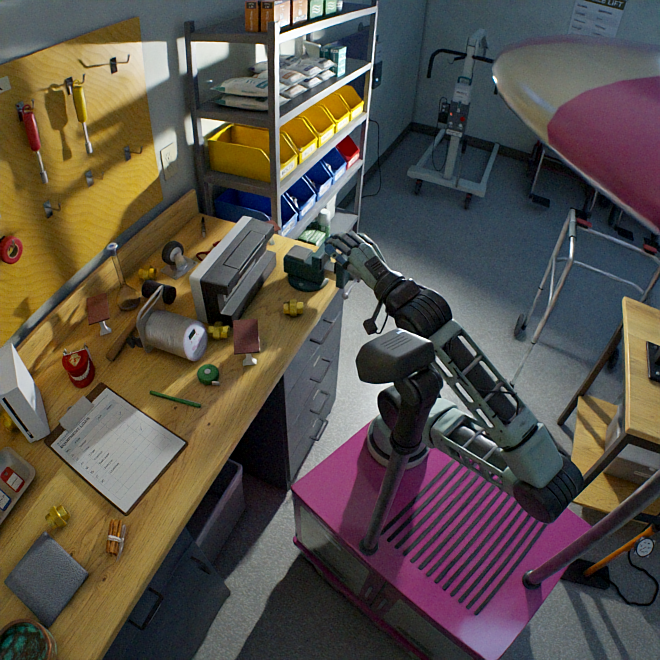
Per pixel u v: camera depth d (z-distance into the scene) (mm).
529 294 2818
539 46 370
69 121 985
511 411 789
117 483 929
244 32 1178
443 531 1177
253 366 1186
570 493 778
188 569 1065
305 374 1507
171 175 1488
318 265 1300
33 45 792
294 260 1359
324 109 1806
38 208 1000
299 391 1505
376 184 3645
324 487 1259
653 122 247
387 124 3675
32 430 948
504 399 794
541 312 2710
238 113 1375
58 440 984
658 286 2992
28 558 755
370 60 1873
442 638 1038
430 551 1138
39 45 806
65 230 1120
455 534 1171
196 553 1087
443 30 3646
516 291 2830
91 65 965
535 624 1483
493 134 4152
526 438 768
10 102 792
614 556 1418
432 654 1192
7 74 756
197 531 1727
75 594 742
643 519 1209
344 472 1294
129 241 1370
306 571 1651
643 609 1476
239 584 1594
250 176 1567
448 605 1032
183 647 1183
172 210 1506
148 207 1424
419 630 1135
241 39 1174
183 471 972
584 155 277
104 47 975
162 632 1002
